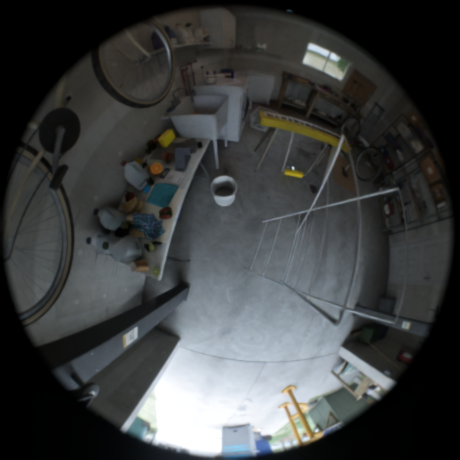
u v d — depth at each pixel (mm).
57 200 186
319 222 1520
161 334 1143
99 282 663
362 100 962
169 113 865
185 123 954
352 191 1649
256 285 1363
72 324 306
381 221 1524
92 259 602
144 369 532
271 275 1385
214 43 460
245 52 1070
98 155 475
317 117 2214
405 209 931
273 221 1525
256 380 1014
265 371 1057
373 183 1713
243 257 1435
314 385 856
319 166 1745
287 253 1437
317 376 923
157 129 921
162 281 1371
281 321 1250
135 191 821
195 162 862
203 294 1344
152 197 792
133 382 345
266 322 1256
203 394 923
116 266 873
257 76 1465
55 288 170
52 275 252
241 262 1423
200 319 1273
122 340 309
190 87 982
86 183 460
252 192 1611
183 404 805
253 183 1641
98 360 146
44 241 215
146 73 390
